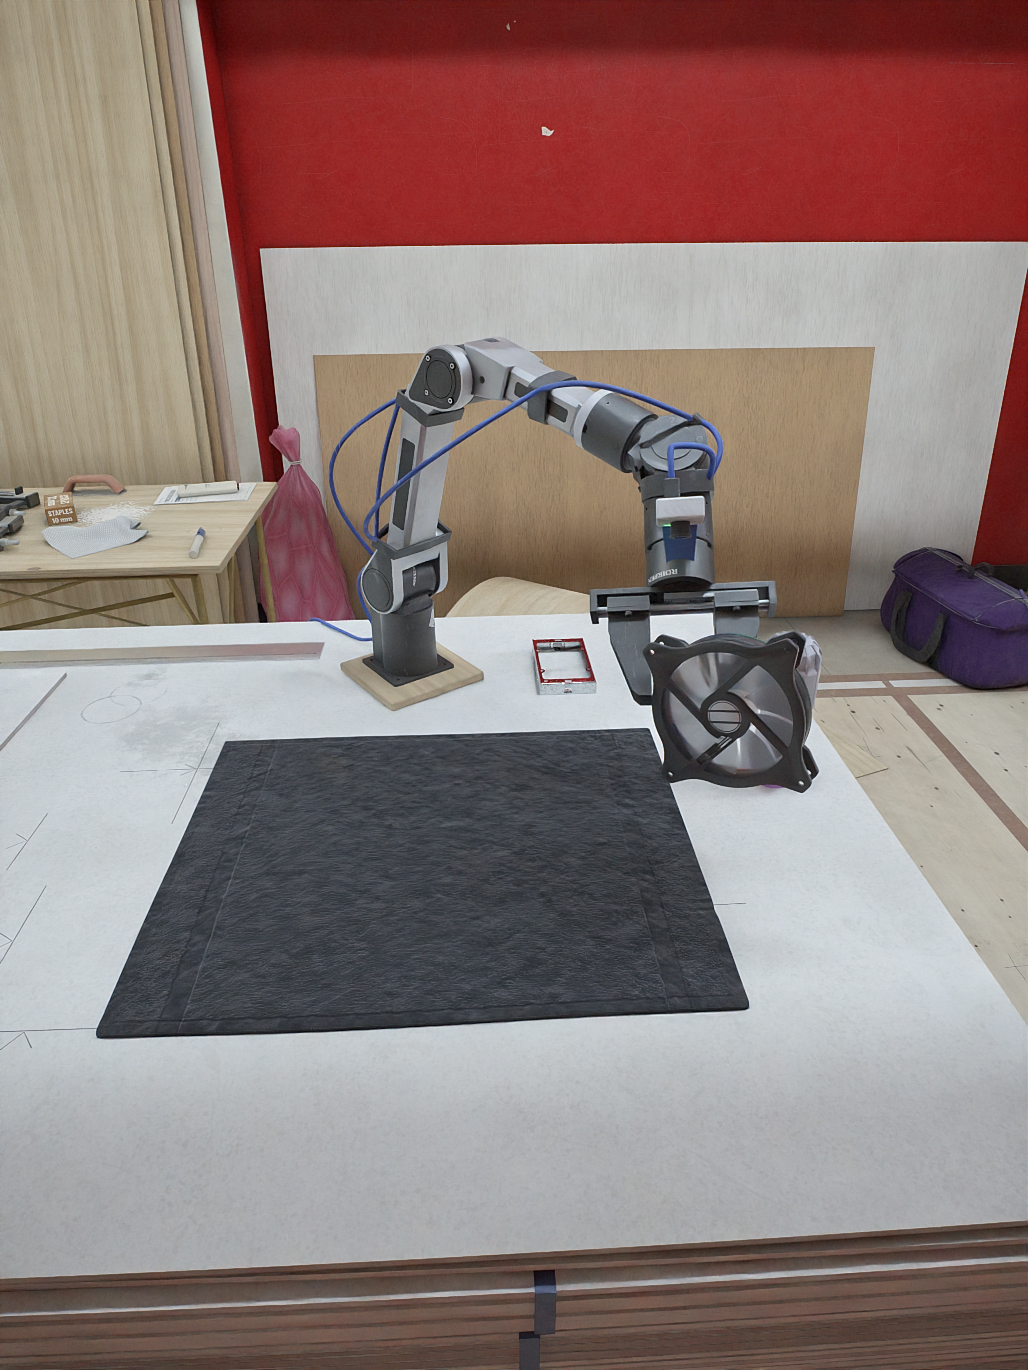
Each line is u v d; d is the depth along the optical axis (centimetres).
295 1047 63.1
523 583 266.8
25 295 241.4
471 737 99.8
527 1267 51.0
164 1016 65.2
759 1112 58.2
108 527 182.1
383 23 239.4
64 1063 62.0
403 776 93.0
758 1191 53.4
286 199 259.0
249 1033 64.1
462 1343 53.2
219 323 250.7
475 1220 52.1
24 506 202.6
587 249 268.1
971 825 206.1
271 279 267.4
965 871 191.8
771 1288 51.9
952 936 72.1
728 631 68.7
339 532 295.3
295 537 268.6
